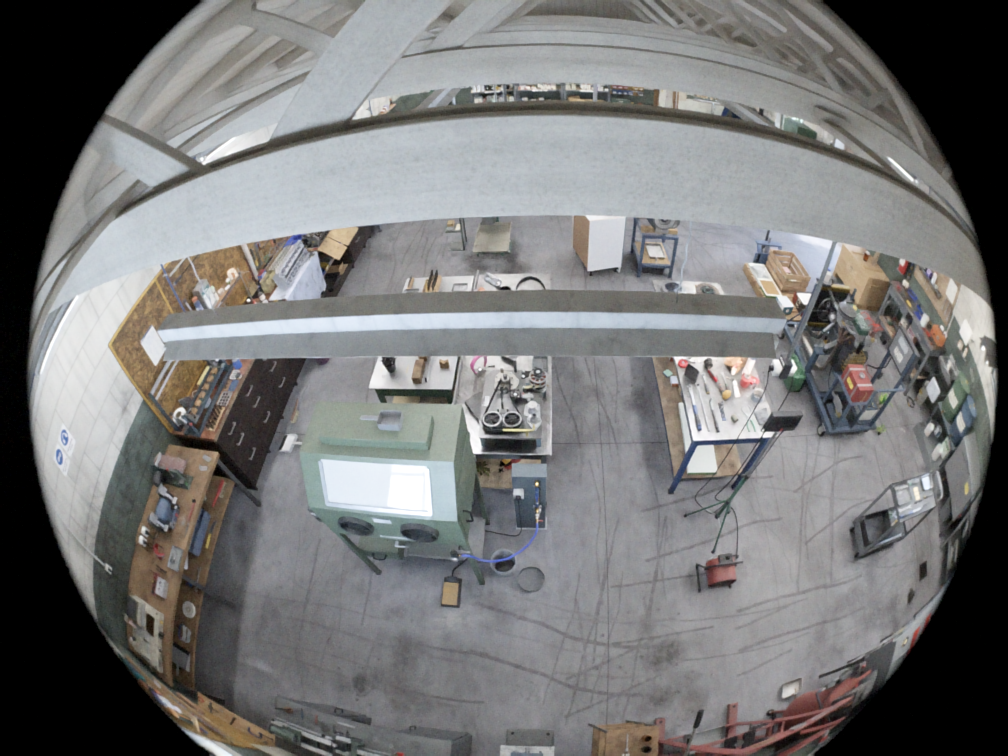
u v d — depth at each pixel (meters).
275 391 4.082
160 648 1.715
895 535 2.603
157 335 2.888
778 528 3.148
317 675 2.540
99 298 2.085
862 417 3.452
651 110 0.582
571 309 0.839
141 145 0.528
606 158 0.590
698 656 2.544
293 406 4.368
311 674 2.540
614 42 2.148
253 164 0.592
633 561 3.145
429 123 0.561
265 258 4.615
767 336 0.828
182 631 2.197
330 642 2.750
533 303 0.856
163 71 1.122
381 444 2.167
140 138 0.518
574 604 2.955
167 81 1.201
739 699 2.208
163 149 0.565
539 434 2.846
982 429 2.076
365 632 2.829
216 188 0.617
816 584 2.720
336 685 2.500
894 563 2.569
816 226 0.615
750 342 0.828
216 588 2.957
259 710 2.201
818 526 3.078
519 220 6.603
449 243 6.260
